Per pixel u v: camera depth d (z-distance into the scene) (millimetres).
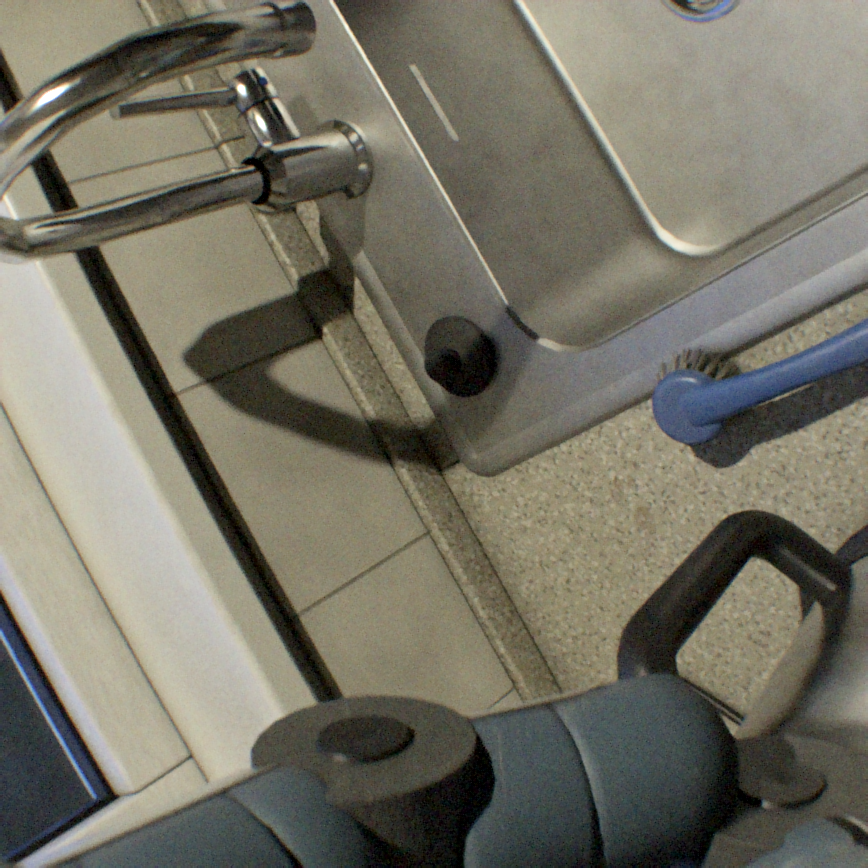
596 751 77
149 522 618
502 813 73
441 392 726
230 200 630
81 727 671
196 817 66
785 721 421
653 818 76
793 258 537
